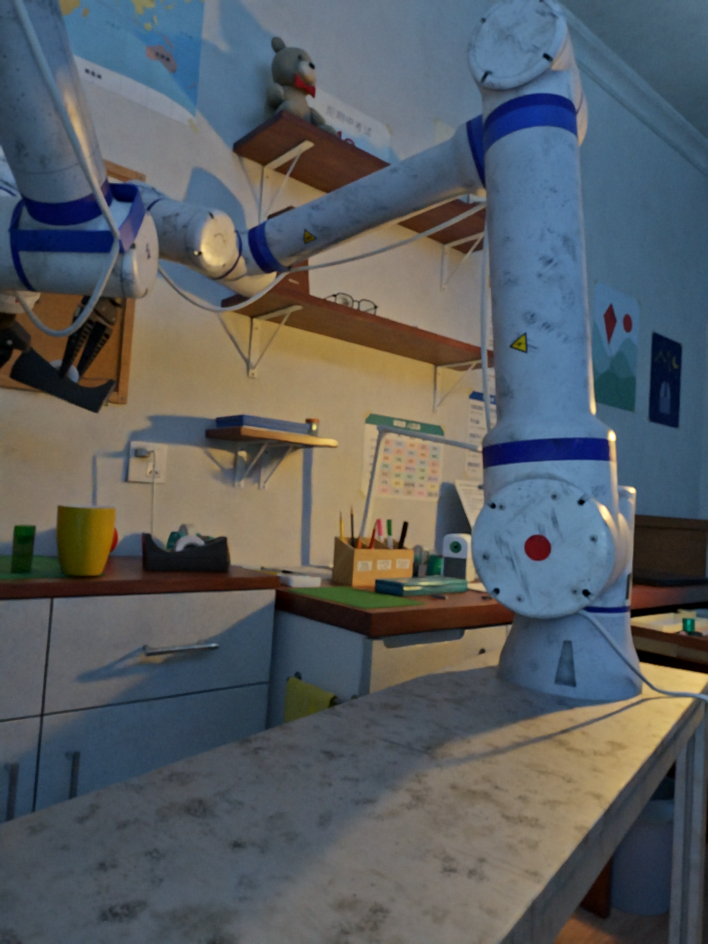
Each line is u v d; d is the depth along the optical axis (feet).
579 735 2.411
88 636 3.360
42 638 3.221
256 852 1.478
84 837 1.493
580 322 2.628
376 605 3.781
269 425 4.988
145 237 2.397
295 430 5.139
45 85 1.869
